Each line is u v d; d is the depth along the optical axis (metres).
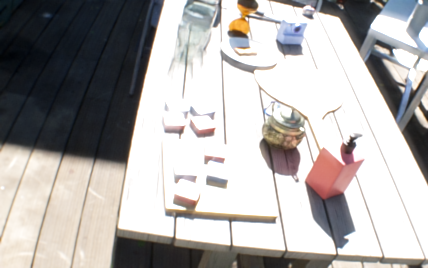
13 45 2.527
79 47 2.733
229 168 1.099
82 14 3.092
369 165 1.336
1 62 2.352
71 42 2.750
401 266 2.036
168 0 1.877
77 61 2.601
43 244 1.548
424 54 2.422
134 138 1.127
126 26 3.129
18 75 2.312
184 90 1.372
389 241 1.093
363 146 1.409
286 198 1.119
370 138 1.458
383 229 1.124
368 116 1.570
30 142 1.952
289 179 1.181
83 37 2.842
